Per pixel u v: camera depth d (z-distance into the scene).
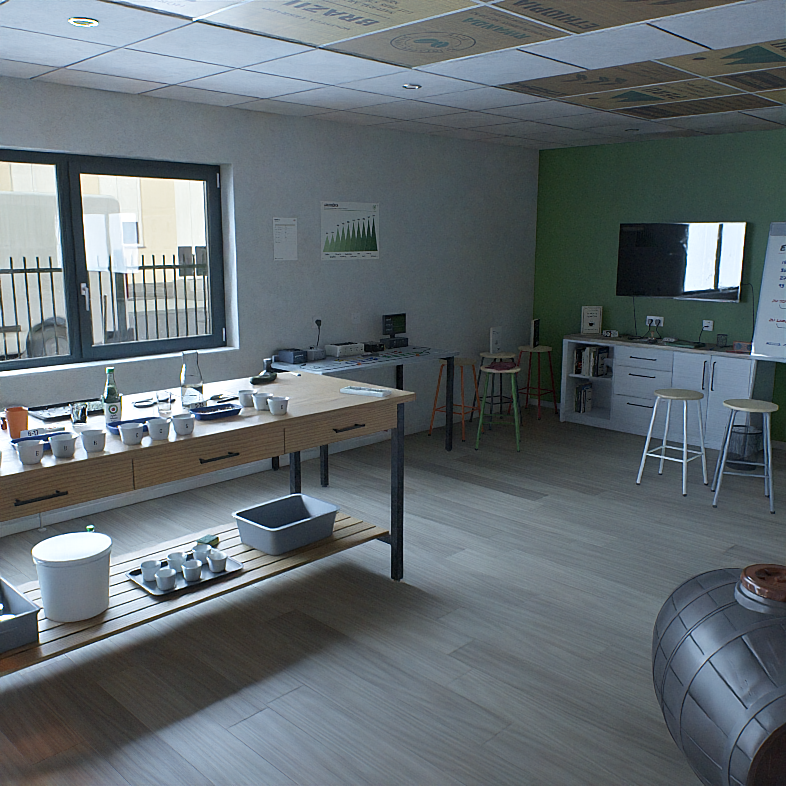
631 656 3.218
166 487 5.183
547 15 3.020
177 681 3.027
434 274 6.778
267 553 3.634
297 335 5.803
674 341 6.639
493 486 5.402
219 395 3.614
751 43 3.401
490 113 5.357
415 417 6.858
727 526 4.668
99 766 2.541
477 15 3.023
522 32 3.273
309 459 6.041
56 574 2.934
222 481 5.493
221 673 3.083
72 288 4.716
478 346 7.350
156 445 2.805
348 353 5.883
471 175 6.944
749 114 5.366
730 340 6.558
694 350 6.324
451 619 3.524
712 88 4.490
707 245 6.494
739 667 2.139
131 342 5.036
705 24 3.101
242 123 5.226
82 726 2.747
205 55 3.664
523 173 7.475
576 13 2.992
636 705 2.881
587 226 7.346
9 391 4.401
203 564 3.509
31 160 4.454
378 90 4.524
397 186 6.319
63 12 2.961
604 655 3.225
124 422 3.030
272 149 5.422
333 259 5.939
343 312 6.094
